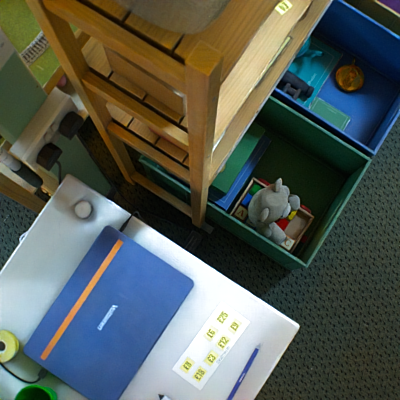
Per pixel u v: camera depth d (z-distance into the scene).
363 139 2.127
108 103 1.423
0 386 1.281
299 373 2.009
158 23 0.776
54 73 1.417
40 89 1.074
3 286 1.315
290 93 2.089
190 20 0.777
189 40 0.772
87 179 1.699
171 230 2.081
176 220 2.086
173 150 1.406
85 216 1.327
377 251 2.074
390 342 2.026
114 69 1.082
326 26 2.113
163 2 0.780
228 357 1.296
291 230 2.048
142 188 2.103
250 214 1.912
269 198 1.788
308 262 1.788
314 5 1.466
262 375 1.290
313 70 2.150
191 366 1.291
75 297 1.291
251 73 1.101
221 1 0.781
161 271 1.301
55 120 1.121
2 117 1.002
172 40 0.772
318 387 2.002
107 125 1.419
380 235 2.083
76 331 1.280
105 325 1.283
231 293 1.317
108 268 1.302
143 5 0.779
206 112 0.803
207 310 1.311
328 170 2.109
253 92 1.429
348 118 2.117
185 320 1.307
